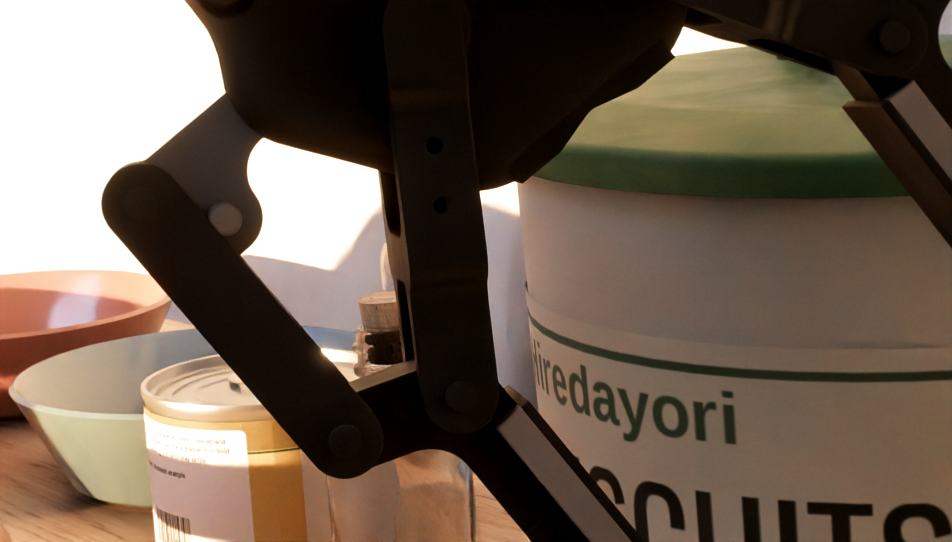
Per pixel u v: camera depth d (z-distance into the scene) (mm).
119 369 882
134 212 352
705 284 464
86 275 1032
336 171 1015
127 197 351
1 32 1247
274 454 692
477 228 355
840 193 443
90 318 1025
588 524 367
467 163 355
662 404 478
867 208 447
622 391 486
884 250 448
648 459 484
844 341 454
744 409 466
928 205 388
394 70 349
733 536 474
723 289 462
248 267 356
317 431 359
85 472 799
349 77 357
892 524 461
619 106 490
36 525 790
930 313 450
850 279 451
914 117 370
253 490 693
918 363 452
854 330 453
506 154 362
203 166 361
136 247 353
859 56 367
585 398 498
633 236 474
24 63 1232
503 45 360
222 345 356
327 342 881
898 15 368
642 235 472
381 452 361
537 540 370
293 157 1040
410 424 366
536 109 362
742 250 458
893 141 378
